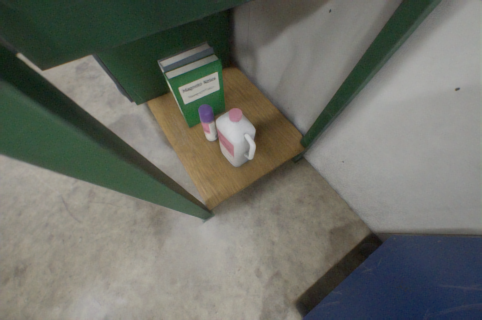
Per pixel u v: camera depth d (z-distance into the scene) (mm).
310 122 766
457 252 410
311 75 631
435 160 444
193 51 637
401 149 500
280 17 615
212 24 776
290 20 587
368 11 403
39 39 185
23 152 115
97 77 1208
